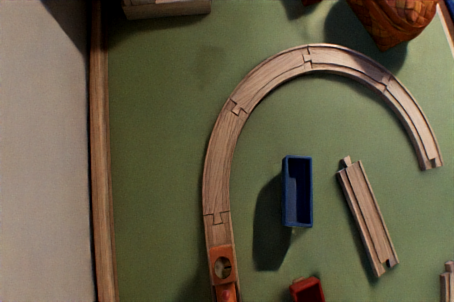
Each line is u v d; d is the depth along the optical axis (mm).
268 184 384
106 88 406
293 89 414
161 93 406
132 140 391
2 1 211
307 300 329
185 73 414
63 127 314
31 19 260
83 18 399
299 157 346
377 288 359
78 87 365
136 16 422
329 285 359
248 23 434
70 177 318
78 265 309
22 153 232
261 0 444
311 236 371
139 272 355
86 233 342
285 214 332
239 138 396
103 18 422
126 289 350
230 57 421
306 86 415
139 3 397
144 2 396
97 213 351
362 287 359
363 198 371
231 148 383
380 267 356
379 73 411
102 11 420
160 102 403
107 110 399
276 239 369
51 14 302
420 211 382
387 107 413
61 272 270
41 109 270
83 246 328
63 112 317
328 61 412
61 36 325
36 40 268
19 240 212
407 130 403
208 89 410
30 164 242
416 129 396
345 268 363
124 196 375
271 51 426
